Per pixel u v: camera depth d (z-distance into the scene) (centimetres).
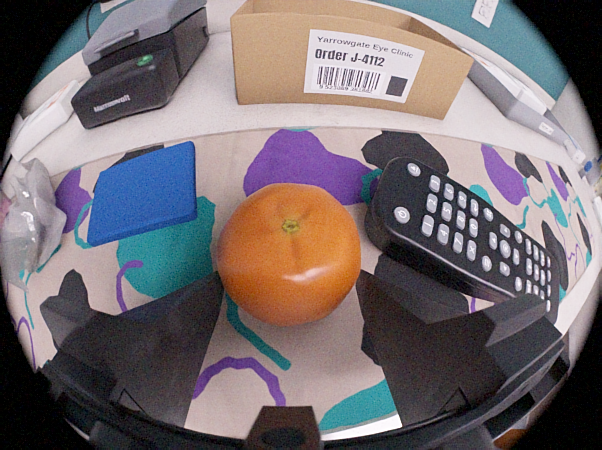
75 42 18.6
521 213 16.8
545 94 38.7
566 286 13.1
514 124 27.1
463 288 11.6
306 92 19.0
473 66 29.9
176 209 12.8
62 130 18.8
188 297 7.5
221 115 18.9
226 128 18.1
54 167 15.6
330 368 10.7
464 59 14.3
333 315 12.0
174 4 13.3
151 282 11.8
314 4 20.2
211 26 30.1
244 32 13.2
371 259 13.6
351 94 19.4
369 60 16.0
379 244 12.8
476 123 23.3
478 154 19.9
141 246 12.8
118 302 11.0
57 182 14.6
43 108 15.7
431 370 5.1
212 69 23.4
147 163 14.3
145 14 12.5
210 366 10.2
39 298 9.3
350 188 15.9
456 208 12.5
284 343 11.2
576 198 21.9
